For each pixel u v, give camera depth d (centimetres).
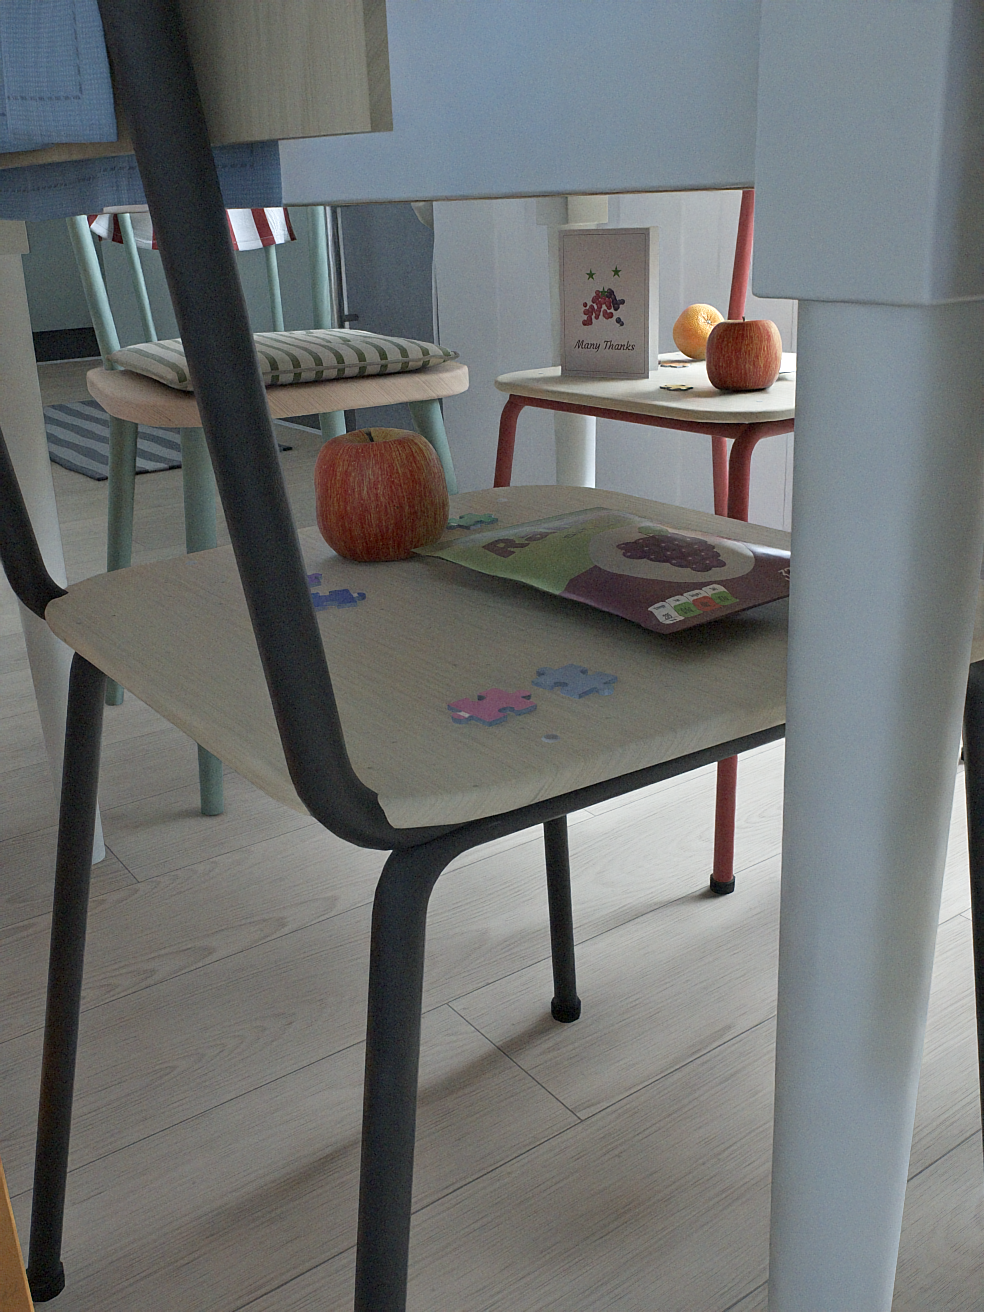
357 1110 92.3
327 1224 82.0
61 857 67.8
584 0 40.3
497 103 45.0
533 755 42.7
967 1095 91.5
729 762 116.1
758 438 110.9
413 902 41.3
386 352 137.0
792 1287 45.4
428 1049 98.7
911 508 34.1
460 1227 81.4
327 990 106.6
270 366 131.3
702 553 56.9
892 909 38.7
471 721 45.6
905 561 34.7
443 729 45.0
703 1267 77.7
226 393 33.1
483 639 54.1
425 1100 93.1
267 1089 94.9
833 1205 43.1
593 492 80.3
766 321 116.6
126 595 62.3
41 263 553.2
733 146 36.6
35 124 33.0
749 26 35.2
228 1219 82.7
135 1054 99.4
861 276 32.2
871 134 31.0
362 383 134.6
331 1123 91.1
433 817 40.1
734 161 36.7
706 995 104.1
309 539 71.5
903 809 37.4
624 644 52.9
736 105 36.2
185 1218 83.0
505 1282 77.1
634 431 181.8
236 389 33.2
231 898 121.5
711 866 124.0
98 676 64.8
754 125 35.8
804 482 35.9
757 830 130.6
